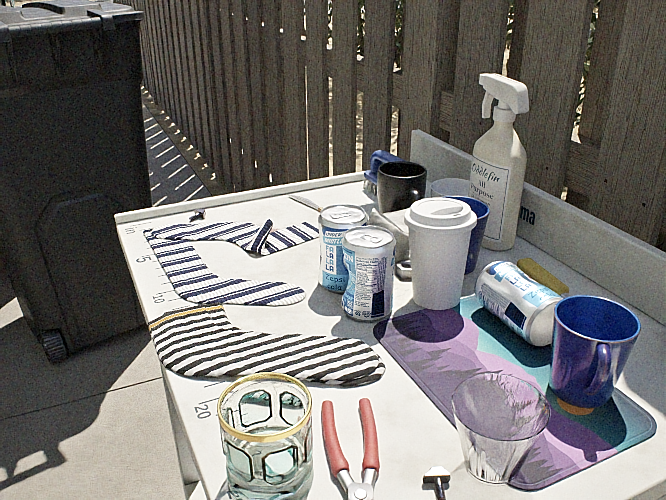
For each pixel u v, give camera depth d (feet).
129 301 7.362
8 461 5.788
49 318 6.810
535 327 2.386
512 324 2.445
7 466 5.731
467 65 4.283
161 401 6.582
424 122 4.905
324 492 1.833
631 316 2.093
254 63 8.670
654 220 3.119
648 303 2.645
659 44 2.877
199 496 4.279
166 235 3.350
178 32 13.230
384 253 2.487
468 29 4.187
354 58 5.903
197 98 12.605
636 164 3.152
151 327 2.577
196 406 2.172
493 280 2.563
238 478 1.729
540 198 3.150
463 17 4.208
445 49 4.595
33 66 5.759
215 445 2.005
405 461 1.941
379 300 2.595
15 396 6.630
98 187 6.665
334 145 6.687
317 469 1.913
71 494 5.451
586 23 3.285
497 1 3.860
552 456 1.937
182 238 3.332
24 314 7.649
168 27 13.976
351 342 2.445
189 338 2.466
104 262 6.983
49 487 5.517
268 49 8.012
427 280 2.640
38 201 6.279
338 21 5.982
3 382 6.840
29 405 6.504
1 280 8.899
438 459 1.946
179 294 2.833
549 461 1.919
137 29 6.346
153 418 6.347
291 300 2.777
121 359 7.235
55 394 6.668
